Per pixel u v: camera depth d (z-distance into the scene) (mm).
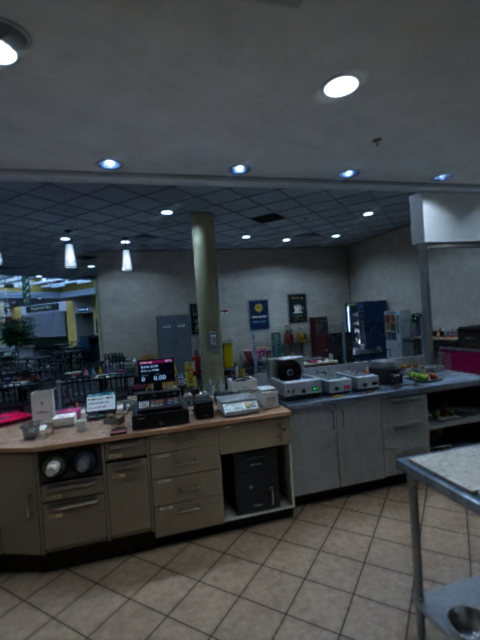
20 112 2324
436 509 2968
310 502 3207
